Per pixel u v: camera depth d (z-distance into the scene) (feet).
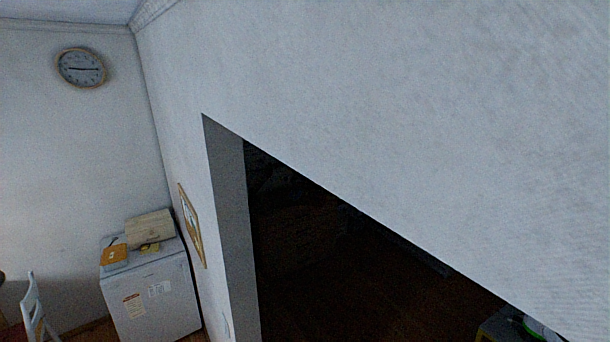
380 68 0.801
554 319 0.581
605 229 0.488
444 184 0.713
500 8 0.537
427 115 0.710
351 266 10.452
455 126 0.656
